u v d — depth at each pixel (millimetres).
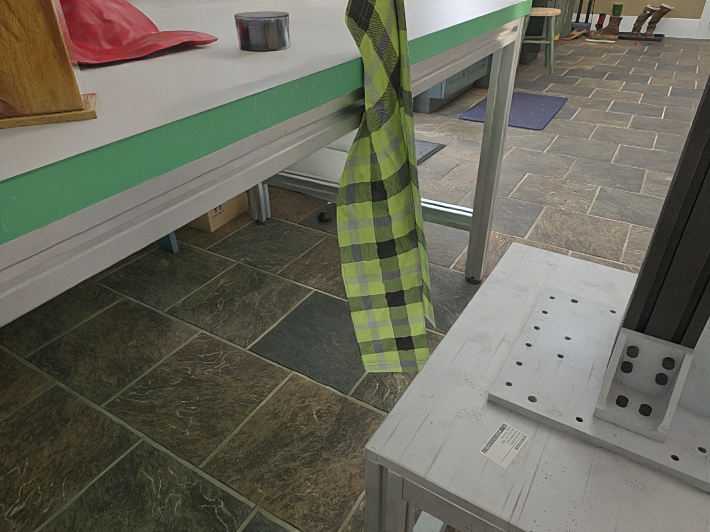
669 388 467
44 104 325
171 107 360
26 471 973
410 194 625
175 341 1295
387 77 547
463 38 787
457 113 3060
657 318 453
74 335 1318
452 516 439
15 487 944
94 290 1492
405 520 526
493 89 1202
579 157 2406
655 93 3443
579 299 630
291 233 1782
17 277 286
